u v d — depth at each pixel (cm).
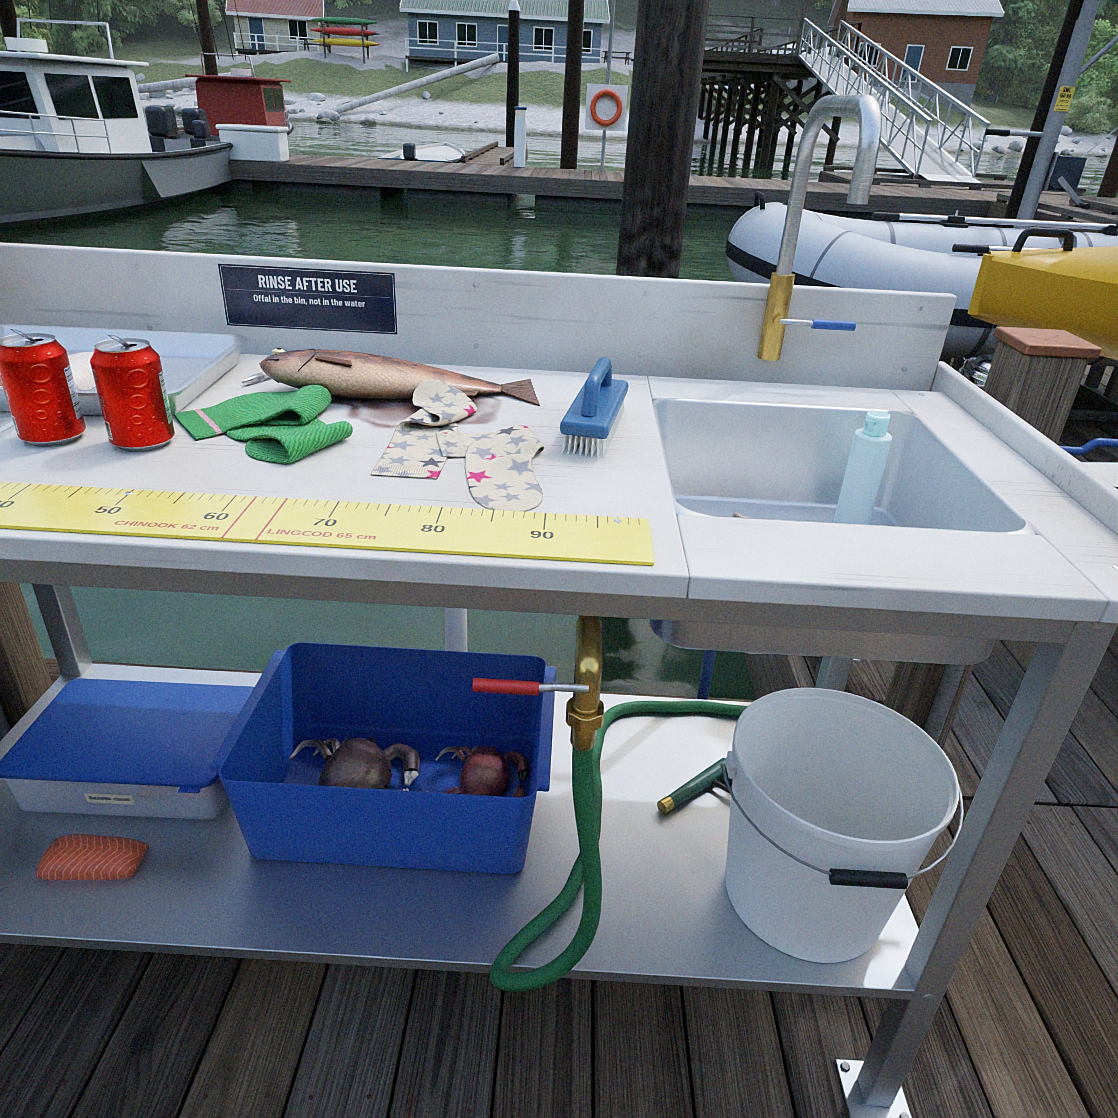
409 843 111.9
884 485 115.3
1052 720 80.6
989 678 208.0
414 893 112.1
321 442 88.0
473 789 124.9
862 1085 117.3
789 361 122.0
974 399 110.2
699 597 70.3
